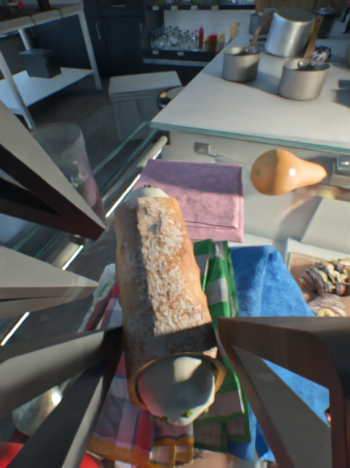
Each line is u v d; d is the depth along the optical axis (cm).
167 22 302.4
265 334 6.8
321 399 19.5
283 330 5.8
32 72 298.4
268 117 59.3
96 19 303.4
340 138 51.3
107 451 18.2
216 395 18.8
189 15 289.6
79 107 292.9
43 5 236.6
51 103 305.4
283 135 53.2
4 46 323.9
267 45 93.0
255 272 24.7
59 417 7.5
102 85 341.3
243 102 65.9
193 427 18.5
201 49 278.2
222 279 23.9
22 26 215.7
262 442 17.4
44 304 8.9
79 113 281.2
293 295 25.2
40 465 6.3
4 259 7.0
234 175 40.8
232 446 17.4
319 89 63.1
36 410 19.1
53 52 290.5
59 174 10.4
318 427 6.7
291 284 25.9
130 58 320.5
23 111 236.9
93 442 18.5
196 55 259.3
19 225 163.5
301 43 88.6
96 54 333.4
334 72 78.3
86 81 356.0
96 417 8.2
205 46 260.6
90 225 11.4
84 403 7.9
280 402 7.4
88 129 253.2
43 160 10.0
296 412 7.1
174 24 301.1
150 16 273.7
